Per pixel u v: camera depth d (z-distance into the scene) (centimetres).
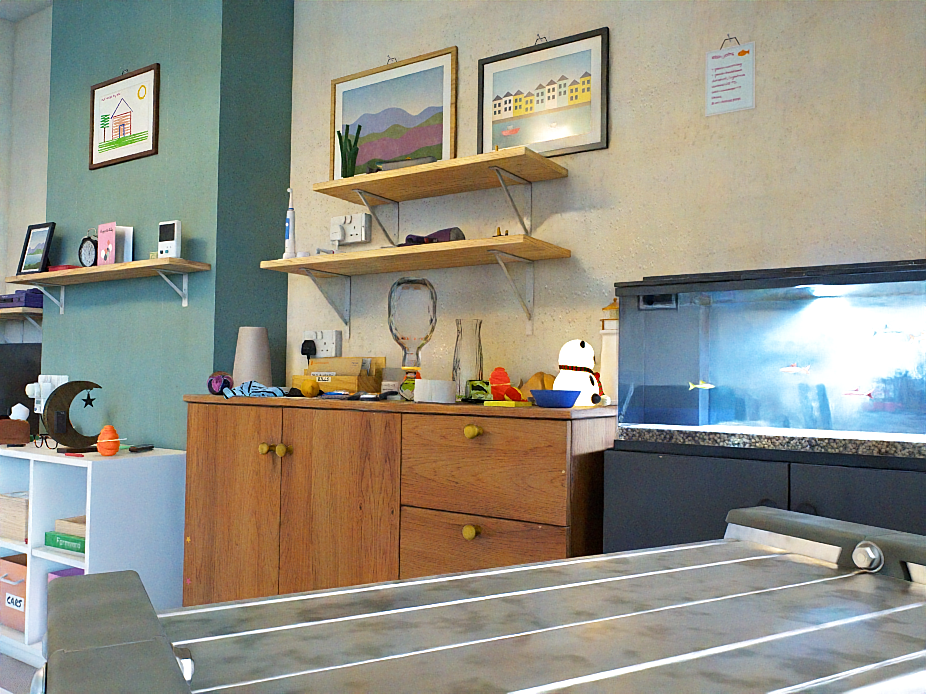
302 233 255.1
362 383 218.4
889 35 160.4
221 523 207.6
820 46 167.8
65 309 279.7
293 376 231.9
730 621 32.3
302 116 256.9
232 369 238.5
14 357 324.7
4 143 364.3
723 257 178.0
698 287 144.4
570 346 170.2
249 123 244.5
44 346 286.9
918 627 31.8
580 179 199.0
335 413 185.7
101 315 266.6
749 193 175.2
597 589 36.9
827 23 167.2
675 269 184.2
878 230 160.3
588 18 199.2
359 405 180.4
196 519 213.5
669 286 147.5
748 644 29.9
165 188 248.5
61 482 227.7
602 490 165.2
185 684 20.6
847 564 42.3
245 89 243.2
